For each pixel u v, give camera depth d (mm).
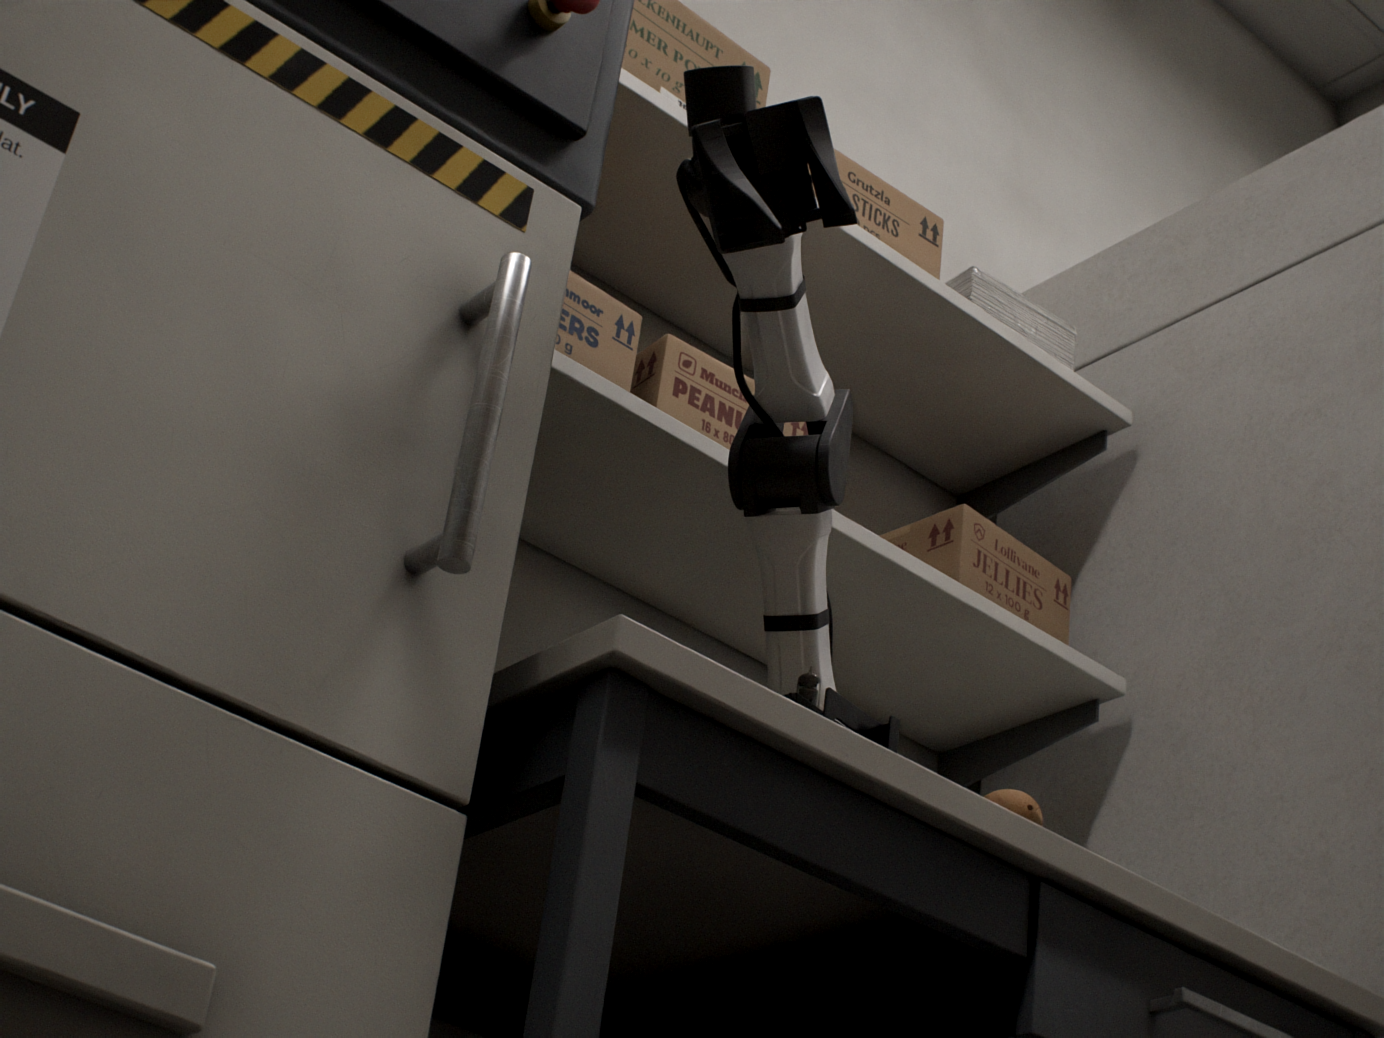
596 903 1376
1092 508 2571
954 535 2307
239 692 1296
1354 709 2138
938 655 2323
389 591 1395
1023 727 2436
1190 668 2337
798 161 1686
